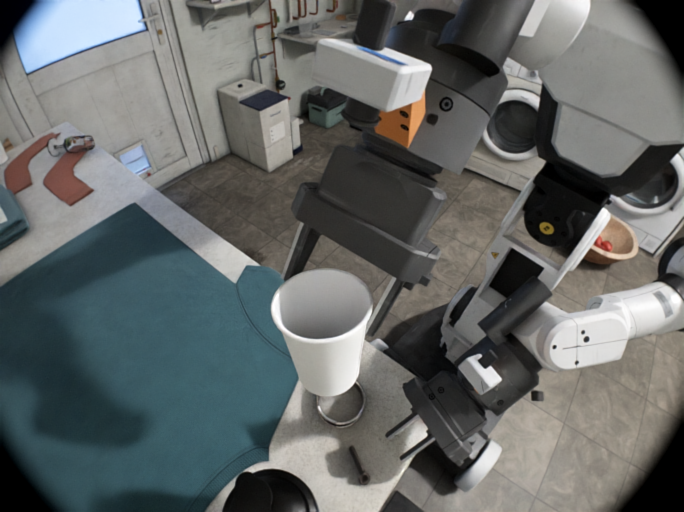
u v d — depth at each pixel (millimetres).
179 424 514
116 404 529
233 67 2214
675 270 411
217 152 2452
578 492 1068
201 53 1984
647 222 1779
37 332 612
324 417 509
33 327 619
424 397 437
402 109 161
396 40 194
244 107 2104
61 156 1064
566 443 1195
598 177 505
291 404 545
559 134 507
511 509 1054
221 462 480
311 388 291
